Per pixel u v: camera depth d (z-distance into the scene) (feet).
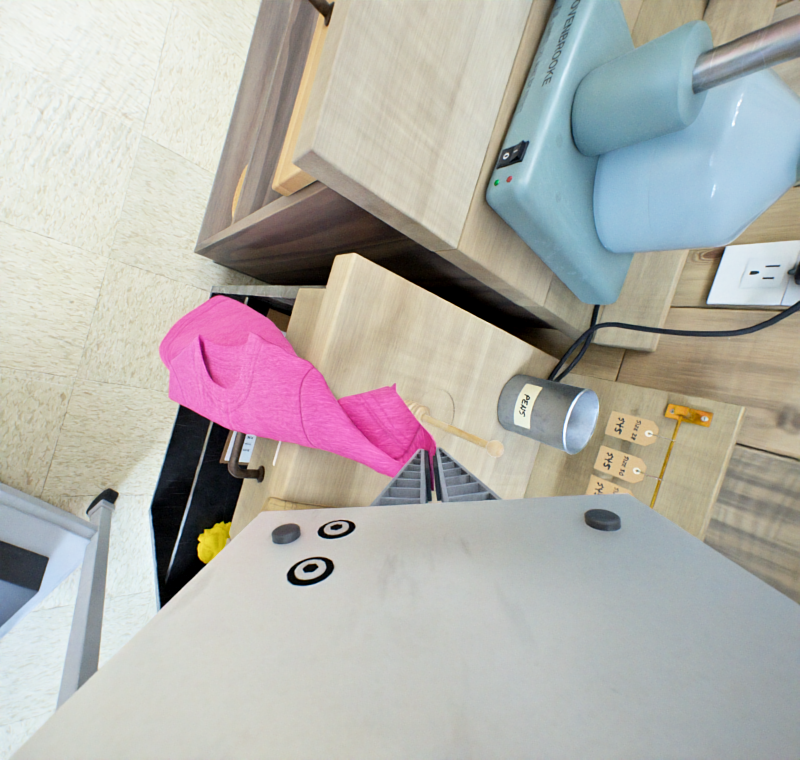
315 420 0.732
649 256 1.526
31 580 2.152
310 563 0.207
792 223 1.287
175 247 3.045
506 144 0.965
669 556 0.186
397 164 0.840
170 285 3.078
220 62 2.985
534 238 1.072
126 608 3.391
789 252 1.258
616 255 1.248
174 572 2.240
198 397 1.271
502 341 1.329
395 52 0.782
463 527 0.236
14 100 2.388
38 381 2.708
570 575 0.177
